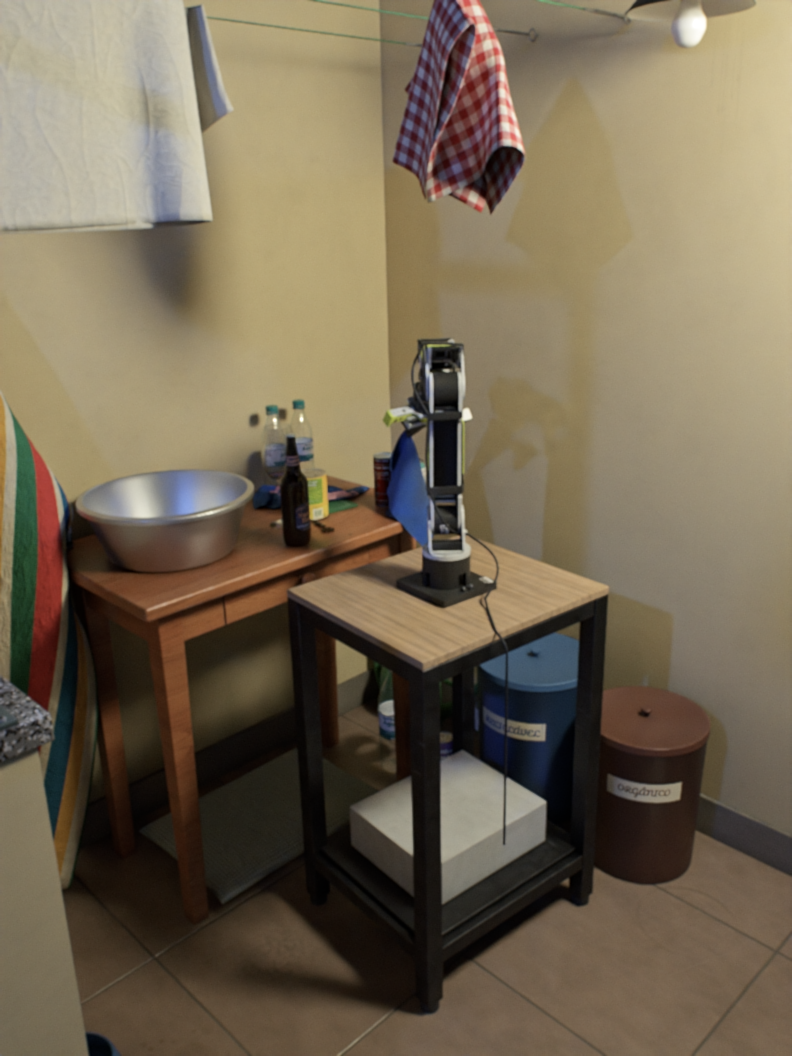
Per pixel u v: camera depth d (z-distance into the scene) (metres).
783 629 1.986
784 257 1.796
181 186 1.471
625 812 2.042
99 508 1.966
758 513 1.962
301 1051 1.707
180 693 1.838
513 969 1.874
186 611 1.810
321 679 2.585
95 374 2.036
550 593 1.778
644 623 2.239
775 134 1.754
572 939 1.945
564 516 2.333
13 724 0.890
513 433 2.386
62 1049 1.021
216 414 2.279
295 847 2.179
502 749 2.255
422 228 2.436
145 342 2.104
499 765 2.278
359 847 1.987
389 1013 1.782
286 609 2.581
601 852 2.125
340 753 2.621
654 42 1.876
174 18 1.434
